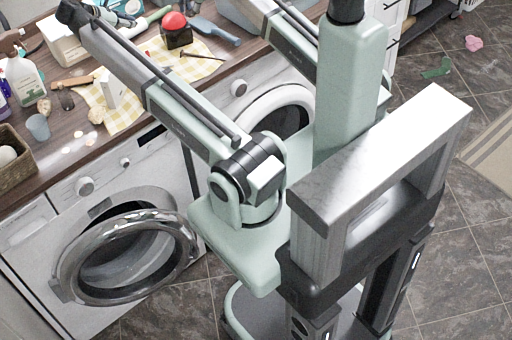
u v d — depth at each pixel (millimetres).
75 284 1781
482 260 2341
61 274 1720
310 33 1277
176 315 2265
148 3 1978
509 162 2670
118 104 1638
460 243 2403
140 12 1930
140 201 2171
